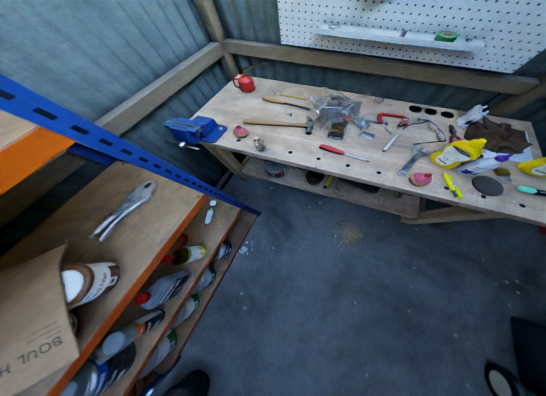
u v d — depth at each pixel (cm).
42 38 47.0
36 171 51.5
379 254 128.5
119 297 44.7
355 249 130.3
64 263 48.9
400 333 105.8
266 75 112.7
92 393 52.7
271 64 105.6
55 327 35.0
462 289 116.9
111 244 51.4
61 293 37.7
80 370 55.4
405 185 67.3
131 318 73.1
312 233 136.7
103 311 43.2
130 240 51.9
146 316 67.5
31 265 42.2
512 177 68.6
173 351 96.2
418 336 105.1
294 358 100.7
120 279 46.7
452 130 80.7
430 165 72.0
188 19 79.3
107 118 63.1
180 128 68.4
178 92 88.7
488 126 81.3
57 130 23.0
